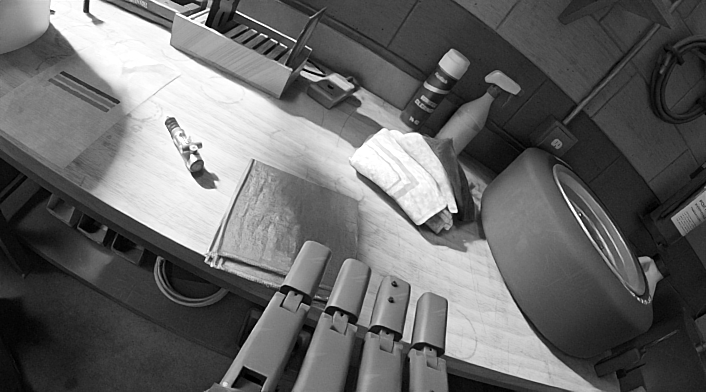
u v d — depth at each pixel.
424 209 0.555
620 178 0.890
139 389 0.834
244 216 0.394
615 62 0.662
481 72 0.778
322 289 0.389
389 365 0.105
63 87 0.365
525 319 0.569
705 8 0.475
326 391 0.087
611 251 0.684
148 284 0.876
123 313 0.952
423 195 0.556
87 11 0.487
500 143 0.874
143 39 0.525
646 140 0.778
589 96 0.727
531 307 0.530
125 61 0.464
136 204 0.338
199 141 0.405
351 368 1.043
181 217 0.360
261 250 0.378
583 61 0.688
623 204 0.955
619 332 0.454
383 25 0.743
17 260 0.753
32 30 0.358
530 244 0.531
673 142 0.752
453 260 0.568
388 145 0.588
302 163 0.529
